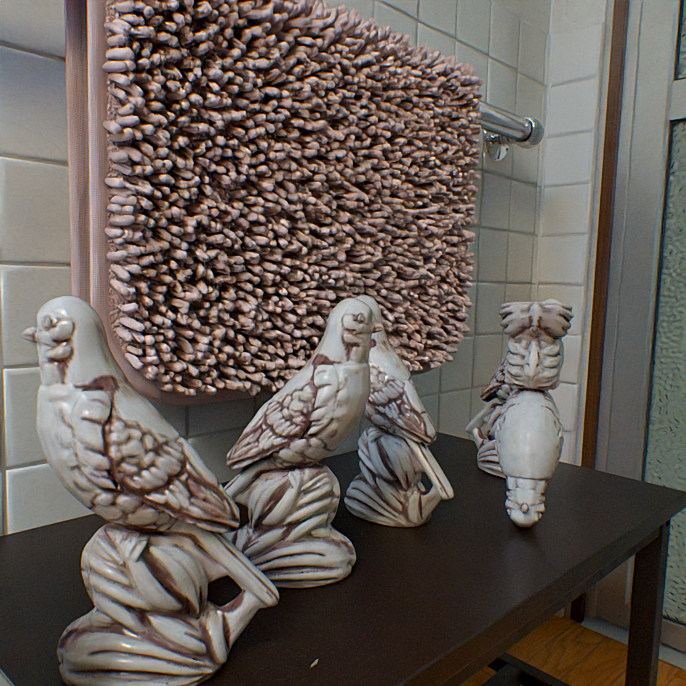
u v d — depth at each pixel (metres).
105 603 0.303
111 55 0.427
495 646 0.407
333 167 0.558
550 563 0.461
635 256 0.959
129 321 0.449
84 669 0.300
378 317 0.554
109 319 0.451
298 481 0.411
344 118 0.580
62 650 0.316
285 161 0.534
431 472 0.509
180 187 0.467
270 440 0.410
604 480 0.666
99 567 0.301
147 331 0.463
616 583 1.007
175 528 0.317
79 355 0.293
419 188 0.668
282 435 0.410
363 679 0.319
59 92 0.487
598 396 0.998
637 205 0.953
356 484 0.548
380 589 0.414
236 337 0.518
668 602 0.960
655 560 0.629
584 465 1.015
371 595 0.406
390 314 0.647
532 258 1.034
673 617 0.956
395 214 0.638
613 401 0.996
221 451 0.627
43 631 0.354
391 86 0.618
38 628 0.357
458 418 0.922
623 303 0.976
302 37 0.534
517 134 0.844
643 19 0.933
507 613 0.390
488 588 0.420
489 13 0.879
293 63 0.519
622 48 0.938
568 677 0.890
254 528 0.428
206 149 0.494
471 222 0.728
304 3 0.527
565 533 0.518
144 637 0.305
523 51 0.951
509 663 0.765
